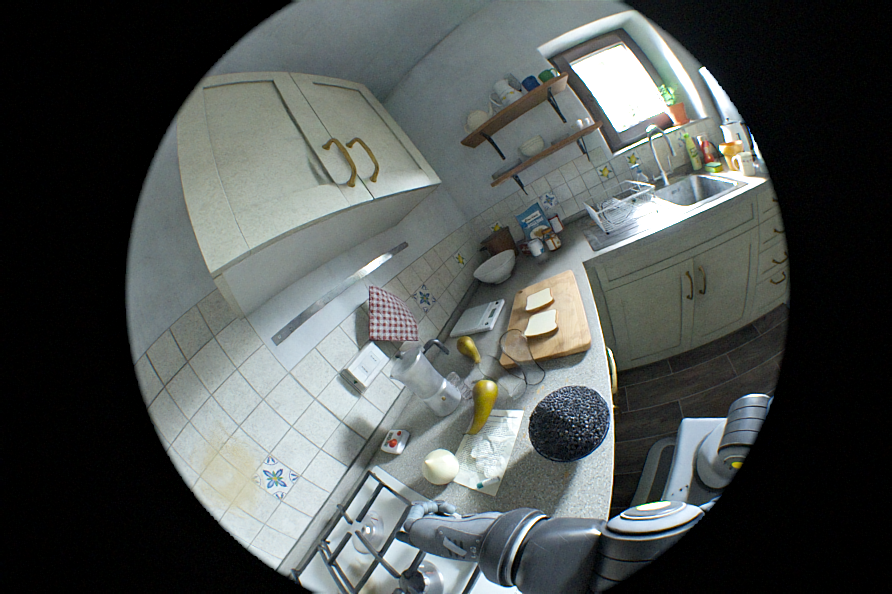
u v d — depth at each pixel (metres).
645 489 0.293
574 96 0.686
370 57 0.602
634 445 0.572
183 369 0.158
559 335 0.445
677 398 0.565
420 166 0.605
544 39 0.512
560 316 0.498
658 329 0.671
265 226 0.215
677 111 0.422
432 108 1.017
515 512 0.083
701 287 0.472
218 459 0.142
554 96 0.733
